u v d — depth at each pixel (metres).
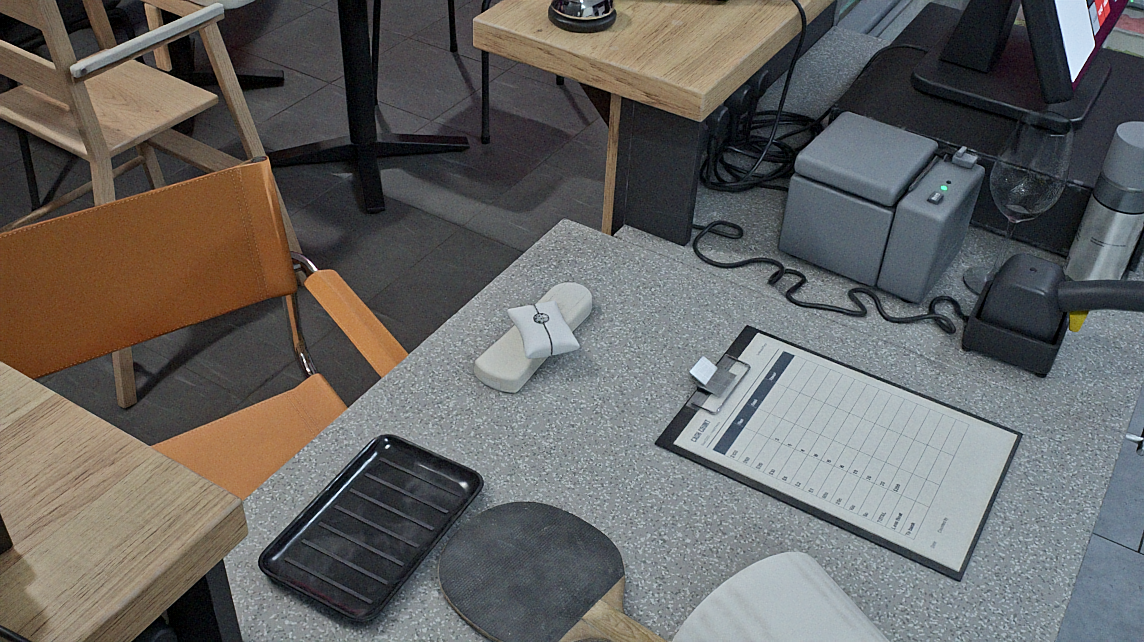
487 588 1.021
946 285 1.413
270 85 3.607
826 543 1.090
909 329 1.344
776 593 0.856
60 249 1.642
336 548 1.055
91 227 1.656
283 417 1.857
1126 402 1.261
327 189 3.169
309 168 3.247
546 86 3.676
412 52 3.820
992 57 1.544
